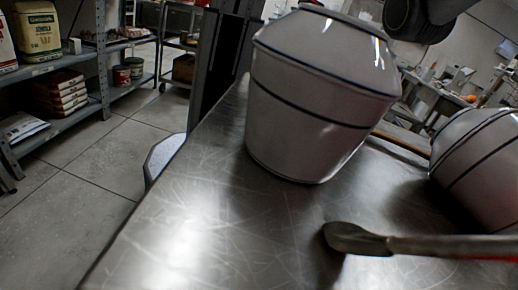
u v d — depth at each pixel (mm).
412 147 236
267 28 119
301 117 116
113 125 1431
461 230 152
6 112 1006
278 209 126
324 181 156
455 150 157
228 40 776
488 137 137
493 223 133
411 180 198
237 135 178
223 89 893
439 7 252
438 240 64
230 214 114
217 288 80
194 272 83
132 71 1735
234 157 155
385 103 109
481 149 140
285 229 116
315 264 101
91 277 68
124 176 1116
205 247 95
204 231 101
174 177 124
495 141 133
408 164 226
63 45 1120
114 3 1569
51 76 1044
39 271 616
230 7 710
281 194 137
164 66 2616
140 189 1085
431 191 191
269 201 130
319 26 102
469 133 147
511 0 2666
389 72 104
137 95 1860
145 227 93
